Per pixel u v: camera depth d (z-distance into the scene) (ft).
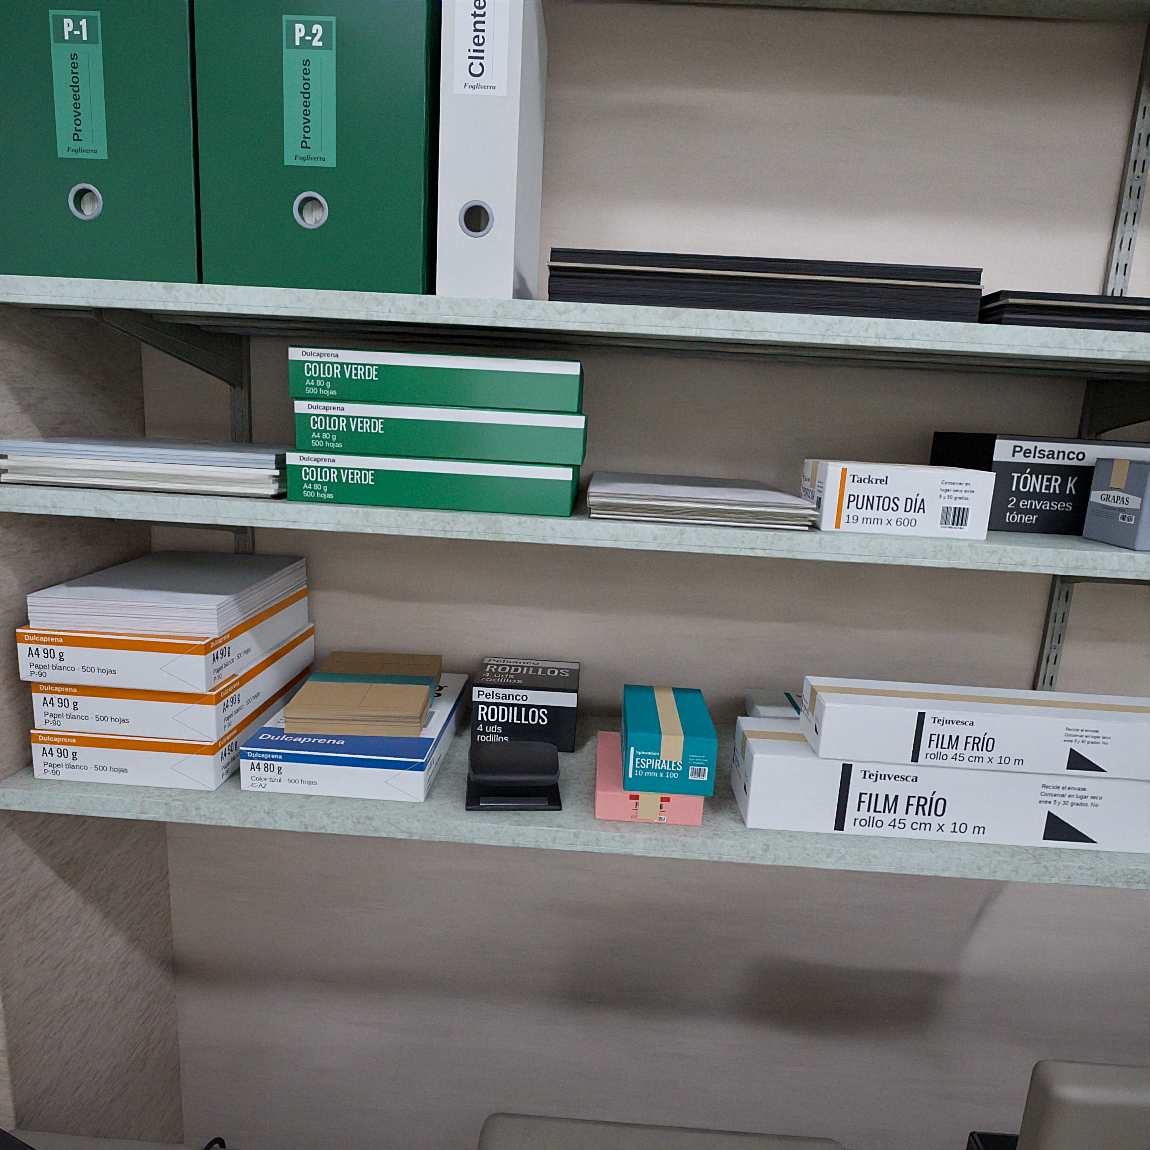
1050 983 4.101
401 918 4.179
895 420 3.580
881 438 3.598
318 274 2.502
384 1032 4.321
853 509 2.627
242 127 2.427
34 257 2.543
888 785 2.809
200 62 2.395
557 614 3.820
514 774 2.858
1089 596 3.700
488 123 2.408
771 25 3.288
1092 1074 2.180
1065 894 4.000
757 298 2.477
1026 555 2.535
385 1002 4.284
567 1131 2.584
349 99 2.398
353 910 4.181
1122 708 2.852
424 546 3.781
